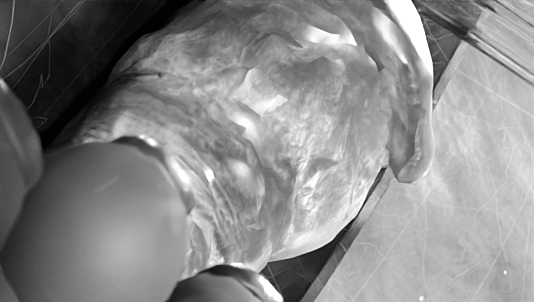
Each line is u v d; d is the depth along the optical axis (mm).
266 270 248
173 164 52
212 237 118
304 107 124
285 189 126
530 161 476
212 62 125
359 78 130
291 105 123
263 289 59
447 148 480
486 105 505
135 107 120
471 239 436
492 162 474
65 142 121
